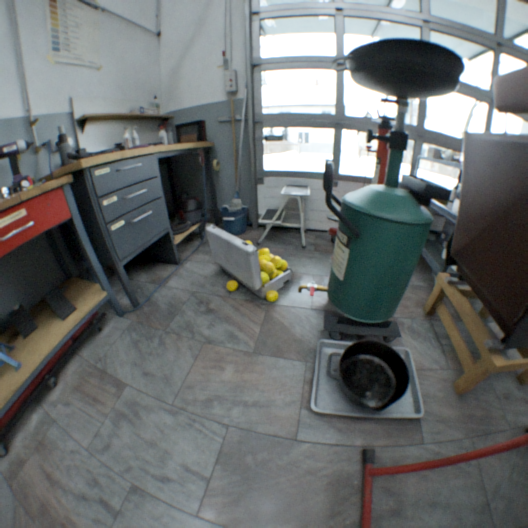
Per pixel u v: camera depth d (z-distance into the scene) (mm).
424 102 1105
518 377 517
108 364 787
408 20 740
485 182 466
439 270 1063
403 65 323
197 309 1139
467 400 545
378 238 614
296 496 400
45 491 255
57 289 799
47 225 577
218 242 1193
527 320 326
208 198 2141
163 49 1276
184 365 829
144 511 317
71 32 524
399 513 292
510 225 381
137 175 994
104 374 738
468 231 624
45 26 381
